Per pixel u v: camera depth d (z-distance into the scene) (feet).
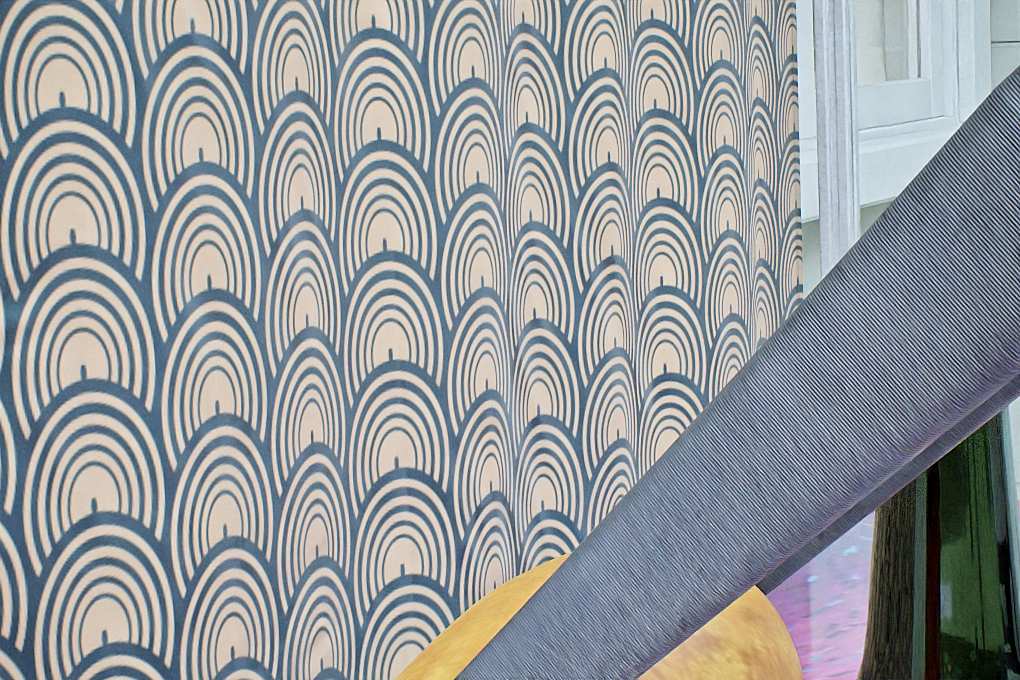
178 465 2.796
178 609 2.802
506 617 1.118
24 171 2.576
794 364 0.899
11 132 2.557
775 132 4.580
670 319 4.129
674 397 4.148
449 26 3.374
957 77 7.602
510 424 3.608
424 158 3.334
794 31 4.678
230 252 2.891
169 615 2.789
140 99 2.726
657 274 4.094
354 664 3.241
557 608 0.978
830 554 4.196
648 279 4.070
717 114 4.234
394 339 3.296
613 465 3.910
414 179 3.318
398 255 3.296
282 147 2.991
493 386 3.519
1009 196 0.837
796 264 4.723
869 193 6.430
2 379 2.555
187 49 2.802
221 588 2.882
